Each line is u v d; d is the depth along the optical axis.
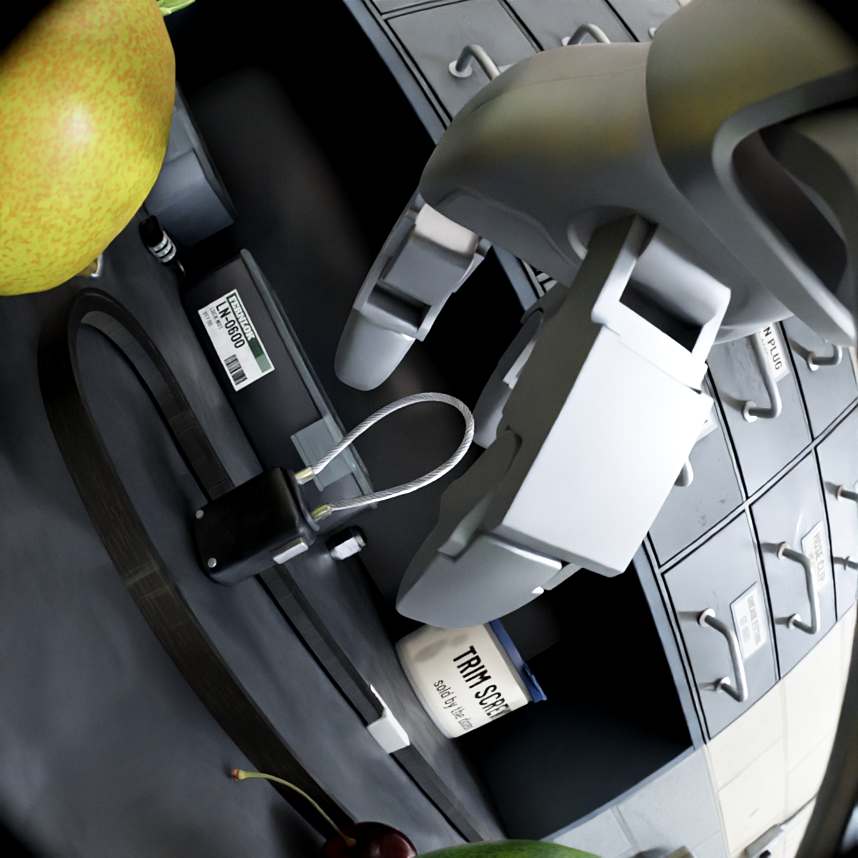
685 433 0.083
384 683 0.344
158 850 0.063
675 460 0.084
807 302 0.057
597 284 0.082
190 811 0.081
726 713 0.384
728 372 0.342
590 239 0.091
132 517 0.114
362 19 0.272
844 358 0.368
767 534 0.366
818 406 0.365
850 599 0.406
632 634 0.425
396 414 0.587
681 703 0.374
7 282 0.070
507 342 0.372
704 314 0.085
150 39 0.062
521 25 0.289
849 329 0.057
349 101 0.394
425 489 0.602
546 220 0.096
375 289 0.179
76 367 0.118
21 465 0.091
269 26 0.447
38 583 0.080
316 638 0.231
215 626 0.154
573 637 0.649
